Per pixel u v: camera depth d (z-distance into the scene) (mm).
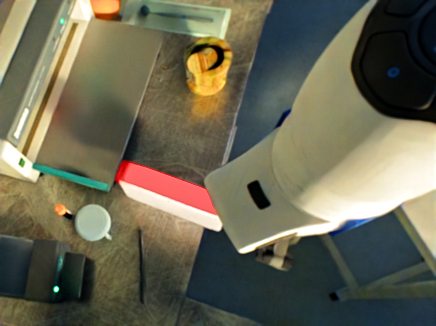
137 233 809
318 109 196
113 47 864
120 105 825
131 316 770
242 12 893
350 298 1365
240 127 1754
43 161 825
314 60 1770
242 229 297
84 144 818
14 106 723
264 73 1798
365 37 167
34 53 745
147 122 867
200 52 758
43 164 823
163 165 836
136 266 793
